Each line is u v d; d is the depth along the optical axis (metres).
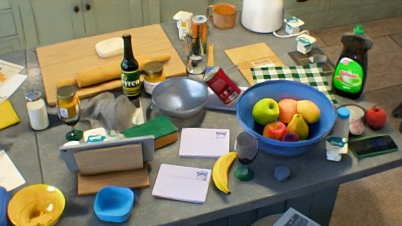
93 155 1.382
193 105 1.741
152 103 1.752
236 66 1.907
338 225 2.486
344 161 1.534
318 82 1.832
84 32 3.283
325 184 1.488
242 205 1.422
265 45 2.013
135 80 1.720
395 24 3.956
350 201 2.601
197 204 1.416
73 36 3.284
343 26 3.923
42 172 1.510
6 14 3.035
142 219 1.377
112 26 3.330
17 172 1.509
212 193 1.446
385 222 2.491
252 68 1.893
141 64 1.821
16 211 1.351
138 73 1.718
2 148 1.588
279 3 2.034
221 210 1.406
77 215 1.387
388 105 3.187
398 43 3.743
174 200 1.427
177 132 1.640
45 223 1.355
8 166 1.528
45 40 3.236
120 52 1.937
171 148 1.585
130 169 1.496
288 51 1.988
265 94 1.636
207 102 1.737
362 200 2.604
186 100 1.744
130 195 1.406
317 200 2.061
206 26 1.898
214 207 1.407
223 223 1.953
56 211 1.374
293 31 2.059
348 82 1.726
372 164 1.522
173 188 1.448
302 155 1.556
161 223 1.367
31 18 3.104
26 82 1.852
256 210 1.984
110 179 1.472
